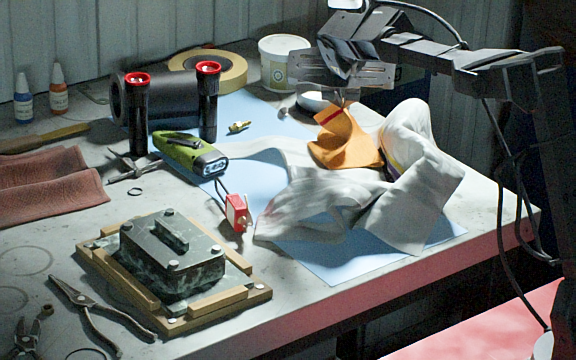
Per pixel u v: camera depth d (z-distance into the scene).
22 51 2.071
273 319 1.584
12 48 2.056
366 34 1.663
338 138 1.960
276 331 1.596
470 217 1.805
